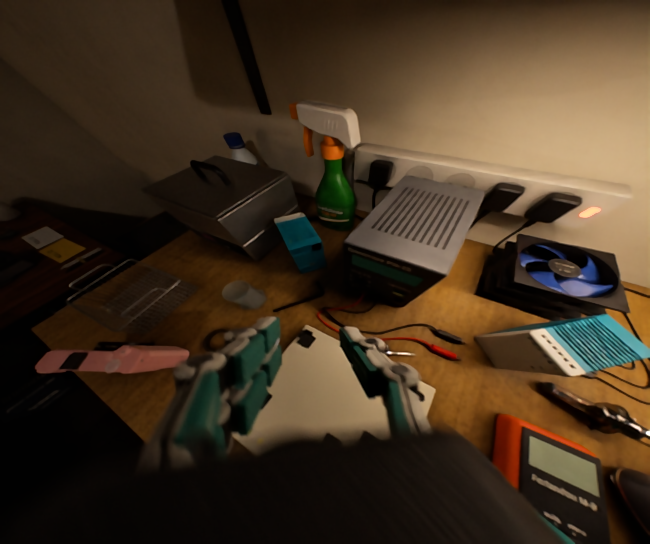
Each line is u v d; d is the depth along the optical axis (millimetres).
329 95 264
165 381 248
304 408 216
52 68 491
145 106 459
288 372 238
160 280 340
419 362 249
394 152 274
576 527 149
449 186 243
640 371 234
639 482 167
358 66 225
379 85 231
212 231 301
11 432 876
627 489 167
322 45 223
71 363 199
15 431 877
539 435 180
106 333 288
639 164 194
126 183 911
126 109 504
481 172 238
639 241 252
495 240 350
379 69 219
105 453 821
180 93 377
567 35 153
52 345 281
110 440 846
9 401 858
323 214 365
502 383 232
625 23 139
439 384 234
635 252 266
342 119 209
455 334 268
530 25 156
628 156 193
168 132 510
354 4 186
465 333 268
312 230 279
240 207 256
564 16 147
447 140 249
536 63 170
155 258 373
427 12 172
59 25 364
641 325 266
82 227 870
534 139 212
